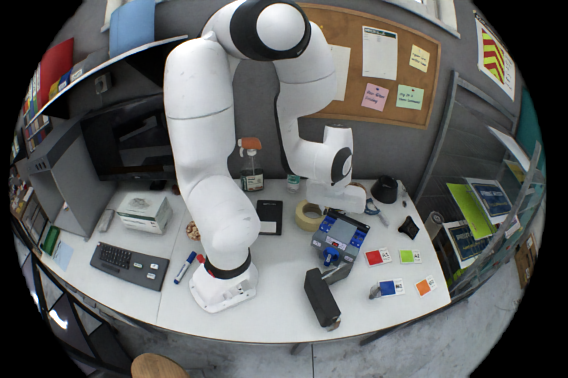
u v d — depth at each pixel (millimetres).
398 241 749
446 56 586
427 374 729
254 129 878
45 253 532
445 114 757
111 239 719
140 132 657
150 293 576
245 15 190
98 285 541
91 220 726
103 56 474
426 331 1078
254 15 189
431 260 663
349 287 625
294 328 530
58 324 373
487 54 457
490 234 640
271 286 637
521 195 290
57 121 701
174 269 660
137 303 535
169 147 705
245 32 204
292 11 200
